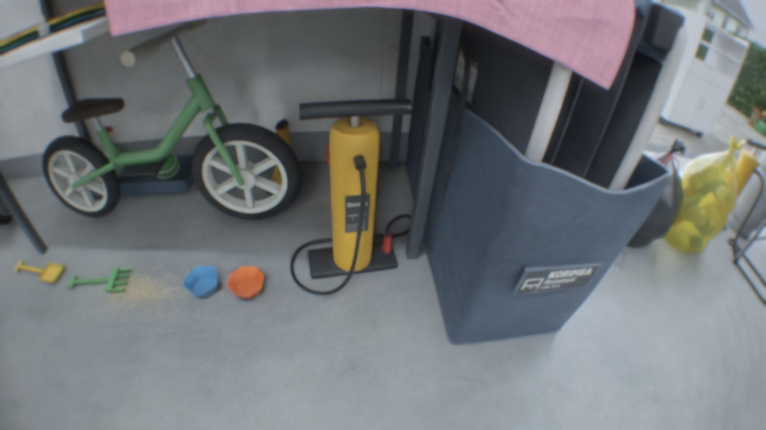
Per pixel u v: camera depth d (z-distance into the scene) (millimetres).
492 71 517
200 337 650
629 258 912
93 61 804
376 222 965
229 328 677
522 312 601
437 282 773
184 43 841
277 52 909
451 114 642
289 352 652
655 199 433
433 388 613
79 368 532
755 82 3485
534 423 553
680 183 796
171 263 792
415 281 815
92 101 643
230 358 625
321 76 977
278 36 876
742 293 793
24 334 546
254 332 677
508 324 631
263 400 568
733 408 496
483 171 500
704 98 1767
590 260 513
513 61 443
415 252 848
